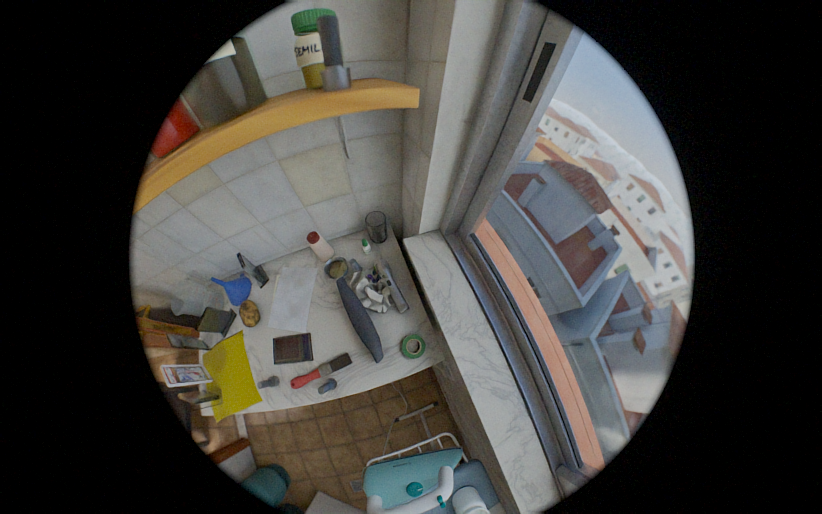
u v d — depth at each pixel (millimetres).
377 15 109
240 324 357
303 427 749
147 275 195
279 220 374
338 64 86
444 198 361
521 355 300
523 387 273
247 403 251
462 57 119
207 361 272
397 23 126
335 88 100
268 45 91
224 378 266
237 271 434
